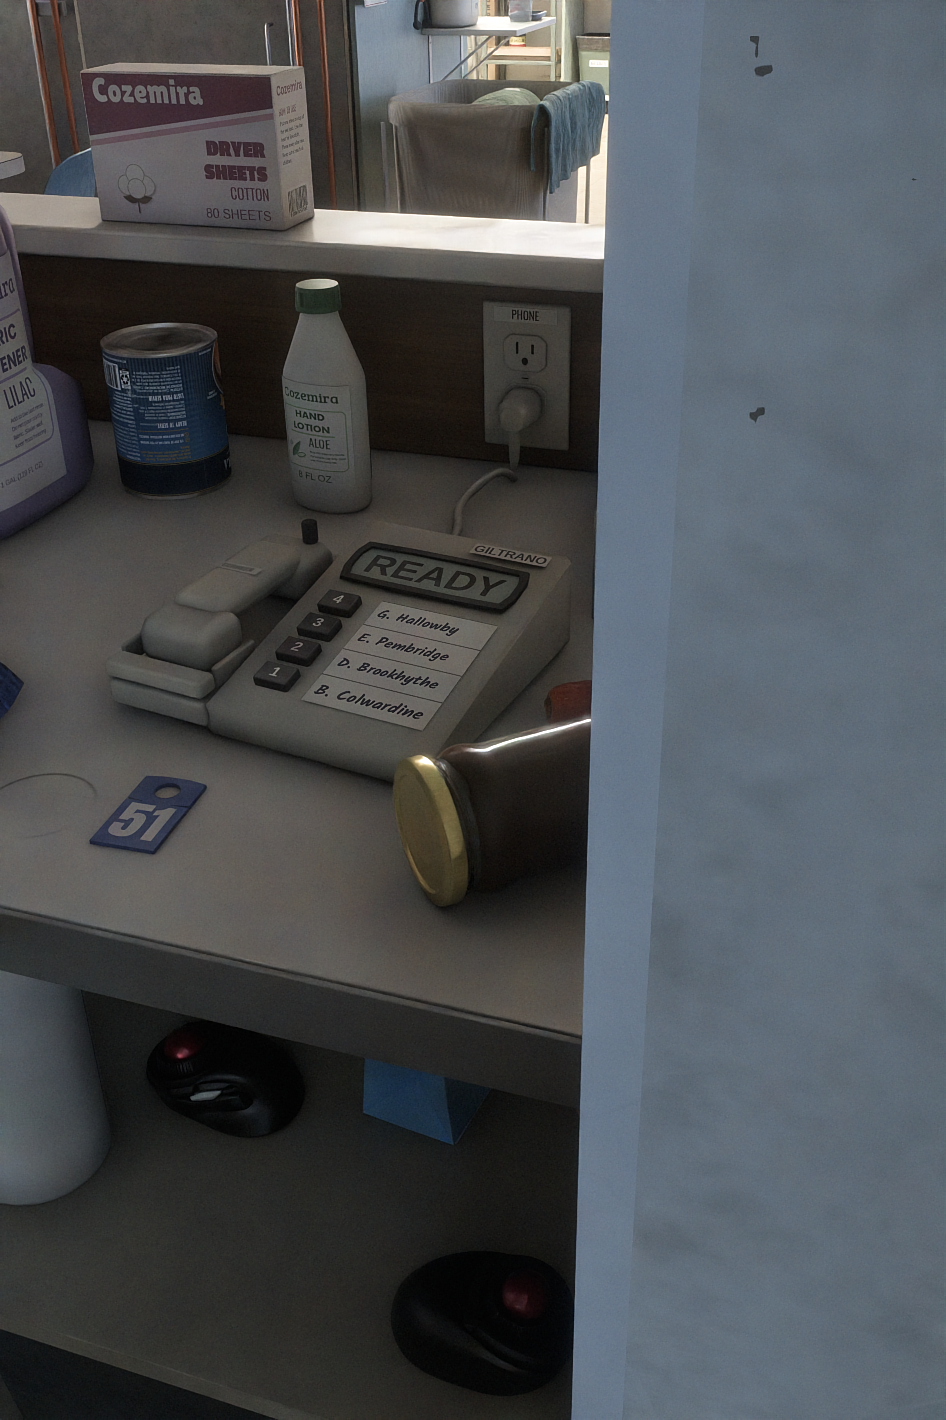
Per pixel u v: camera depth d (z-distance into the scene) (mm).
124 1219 1008
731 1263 96
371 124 4393
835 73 58
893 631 70
